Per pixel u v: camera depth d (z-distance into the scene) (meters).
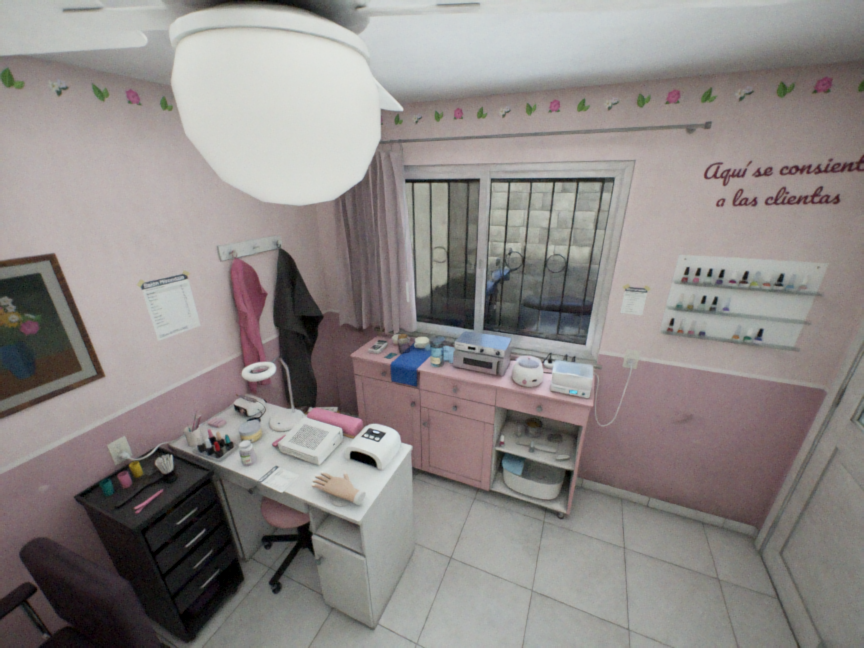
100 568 1.098
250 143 0.319
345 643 1.688
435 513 2.334
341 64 0.323
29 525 1.399
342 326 2.865
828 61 1.370
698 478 2.170
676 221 1.760
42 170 1.288
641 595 1.868
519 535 2.186
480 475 2.367
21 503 1.368
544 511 2.340
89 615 1.103
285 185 0.355
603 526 2.236
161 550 1.452
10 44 0.410
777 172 1.556
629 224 1.842
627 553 2.075
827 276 1.613
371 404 2.533
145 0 0.849
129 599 1.065
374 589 1.662
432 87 1.706
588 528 2.225
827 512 1.621
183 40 0.308
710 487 2.161
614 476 2.388
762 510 2.088
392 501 1.702
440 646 1.673
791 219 1.592
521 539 2.162
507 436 2.370
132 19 0.361
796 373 1.788
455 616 1.787
